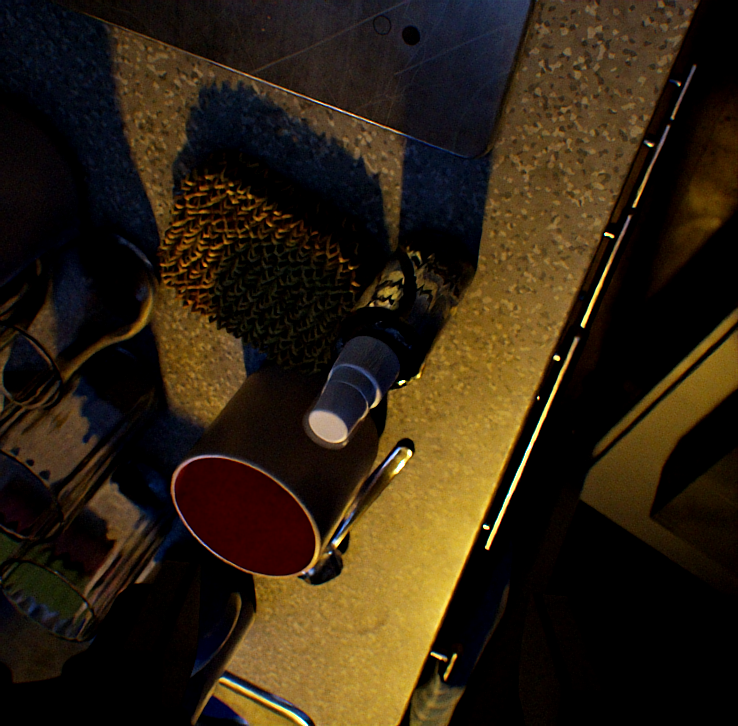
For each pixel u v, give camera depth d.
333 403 0.369
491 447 0.504
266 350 0.497
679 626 1.837
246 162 0.457
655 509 1.275
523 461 0.648
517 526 1.856
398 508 0.559
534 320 0.449
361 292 0.453
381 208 0.447
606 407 1.577
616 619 1.893
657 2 0.351
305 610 0.653
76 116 0.488
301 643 0.677
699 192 1.348
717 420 1.268
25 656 1.109
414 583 0.591
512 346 0.462
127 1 0.431
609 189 0.398
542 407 0.616
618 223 0.687
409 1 0.380
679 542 1.421
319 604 0.642
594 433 1.523
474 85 0.389
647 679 1.956
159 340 0.558
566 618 0.187
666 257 1.422
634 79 0.369
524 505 1.817
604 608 1.889
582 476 1.423
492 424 0.495
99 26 0.451
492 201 0.423
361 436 0.503
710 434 1.260
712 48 1.235
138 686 0.153
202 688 0.618
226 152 0.464
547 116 0.391
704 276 1.415
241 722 1.090
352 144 0.434
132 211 0.509
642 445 1.348
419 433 0.518
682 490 1.234
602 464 1.395
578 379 1.607
